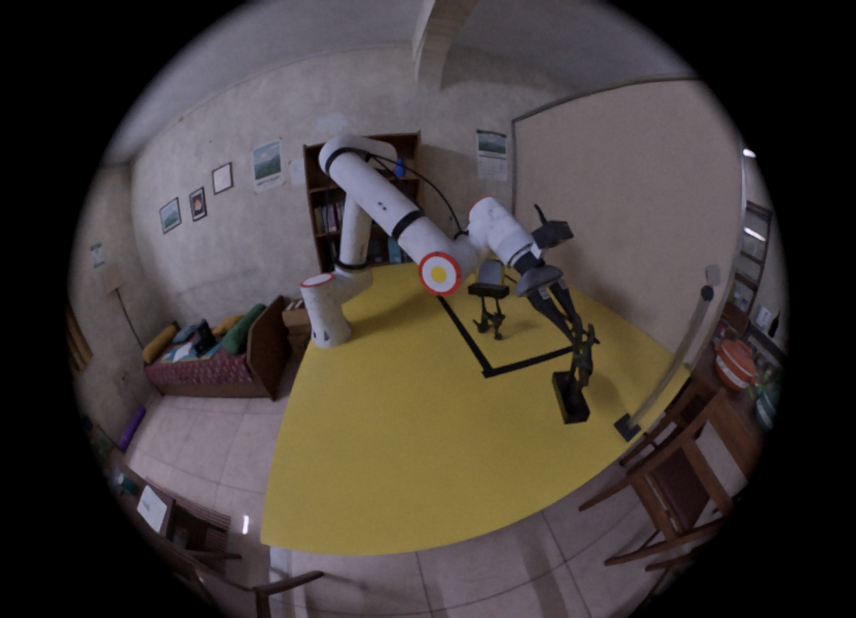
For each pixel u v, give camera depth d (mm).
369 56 824
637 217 532
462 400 456
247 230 1334
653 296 538
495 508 242
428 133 1309
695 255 316
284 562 377
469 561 489
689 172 227
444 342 652
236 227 1286
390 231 368
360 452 347
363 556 506
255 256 1462
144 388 857
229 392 1173
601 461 264
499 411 420
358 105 1076
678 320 425
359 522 226
